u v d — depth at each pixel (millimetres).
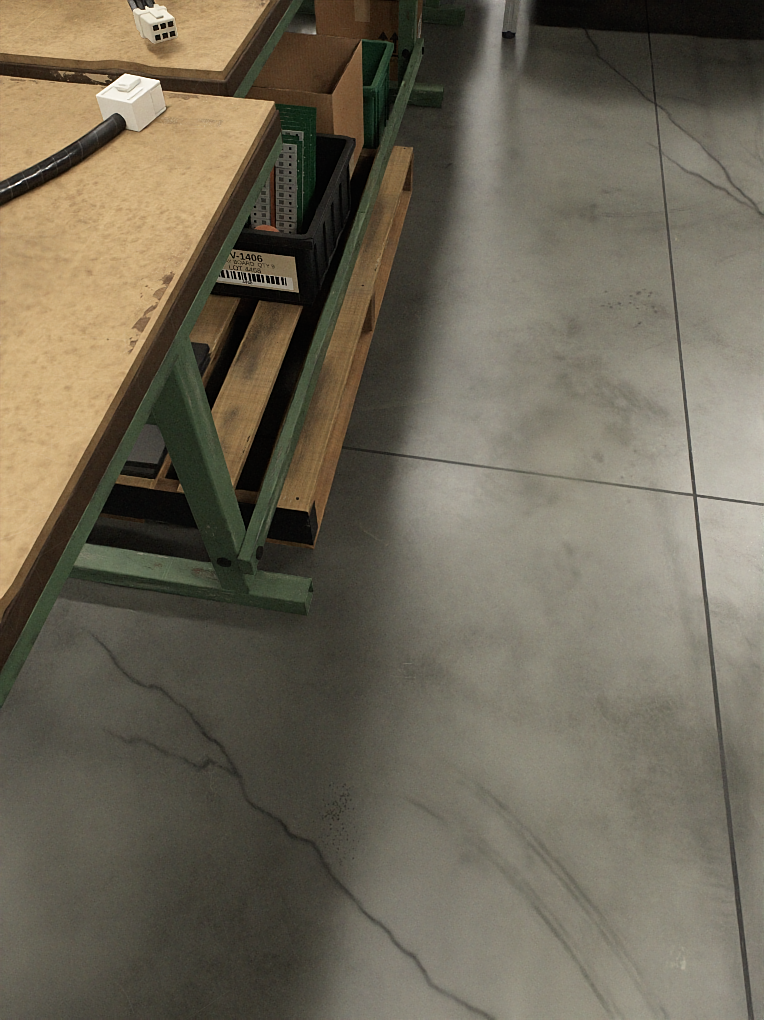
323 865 972
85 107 418
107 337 300
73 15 485
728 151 2076
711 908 942
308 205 1583
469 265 1761
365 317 1564
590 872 967
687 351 1576
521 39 2529
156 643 1165
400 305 1672
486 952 913
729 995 887
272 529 1239
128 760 1055
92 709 1101
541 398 1492
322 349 1345
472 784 1034
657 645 1162
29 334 301
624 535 1289
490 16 2646
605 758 1056
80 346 297
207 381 1520
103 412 274
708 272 1742
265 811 1013
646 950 914
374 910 940
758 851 982
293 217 1510
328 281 1725
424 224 1865
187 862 975
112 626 1184
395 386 1514
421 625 1184
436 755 1058
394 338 1604
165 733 1078
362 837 993
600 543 1279
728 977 898
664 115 2203
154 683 1125
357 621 1188
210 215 353
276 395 1499
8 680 235
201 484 918
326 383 1350
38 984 895
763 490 1349
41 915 938
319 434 1274
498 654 1153
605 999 884
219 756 1058
